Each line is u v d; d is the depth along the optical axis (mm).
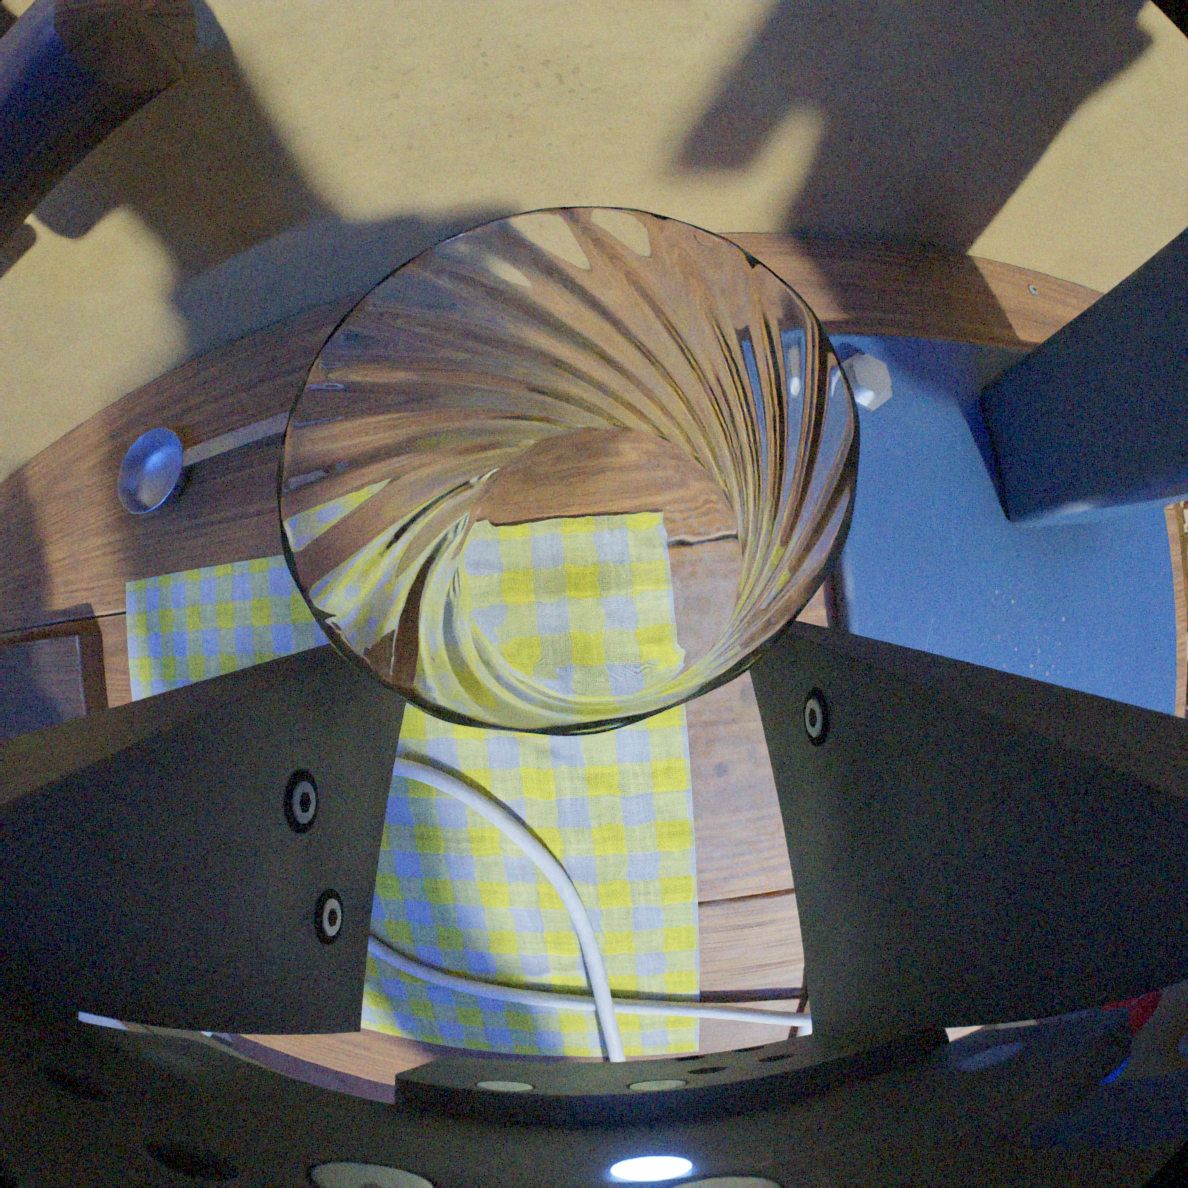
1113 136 60
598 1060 182
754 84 112
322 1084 1052
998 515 165
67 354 175
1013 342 179
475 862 194
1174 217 74
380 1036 195
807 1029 165
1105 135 63
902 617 169
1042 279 177
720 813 186
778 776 80
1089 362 97
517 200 176
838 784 58
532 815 192
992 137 101
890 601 170
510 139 141
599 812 189
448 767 197
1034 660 159
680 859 184
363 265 202
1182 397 60
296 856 51
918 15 59
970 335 183
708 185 170
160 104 72
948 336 184
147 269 149
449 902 194
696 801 187
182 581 220
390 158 140
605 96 122
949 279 185
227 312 205
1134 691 148
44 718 212
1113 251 131
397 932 196
